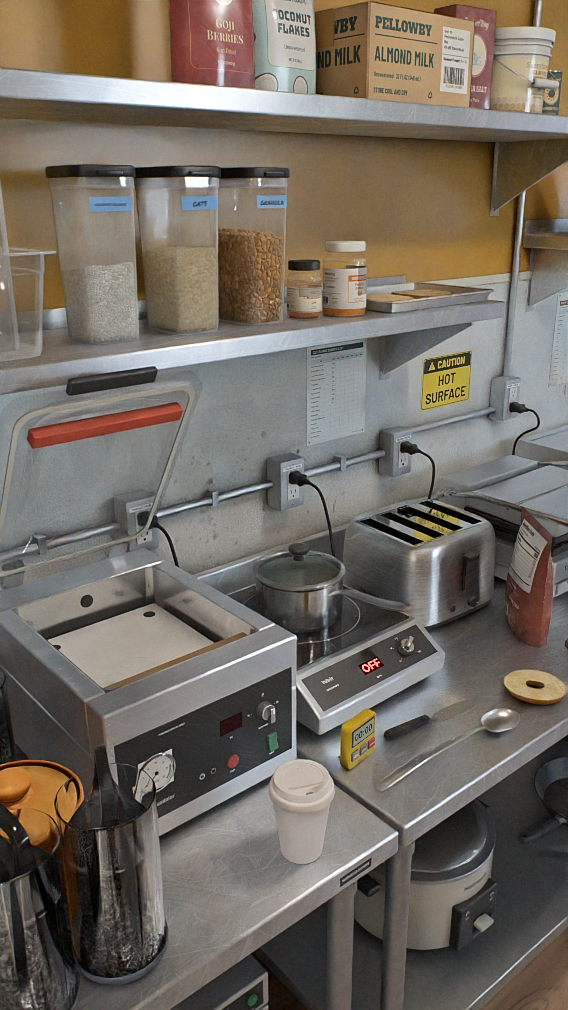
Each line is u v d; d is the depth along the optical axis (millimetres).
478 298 1798
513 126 1688
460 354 2242
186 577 1471
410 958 1765
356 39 1487
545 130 1756
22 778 1036
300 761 1187
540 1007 1942
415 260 2038
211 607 1390
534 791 2253
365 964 1752
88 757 1153
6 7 1306
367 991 1693
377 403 2087
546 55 1816
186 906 1107
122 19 1427
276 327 1492
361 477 2122
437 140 1978
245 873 1159
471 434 2370
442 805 1293
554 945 2102
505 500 1948
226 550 1896
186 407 1321
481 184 2118
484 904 1760
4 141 1357
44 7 1342
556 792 2241
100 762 946
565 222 2381
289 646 1272
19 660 1288
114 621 1457
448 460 2333
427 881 1685
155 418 1272
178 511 1752
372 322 1580
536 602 1700
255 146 1662
